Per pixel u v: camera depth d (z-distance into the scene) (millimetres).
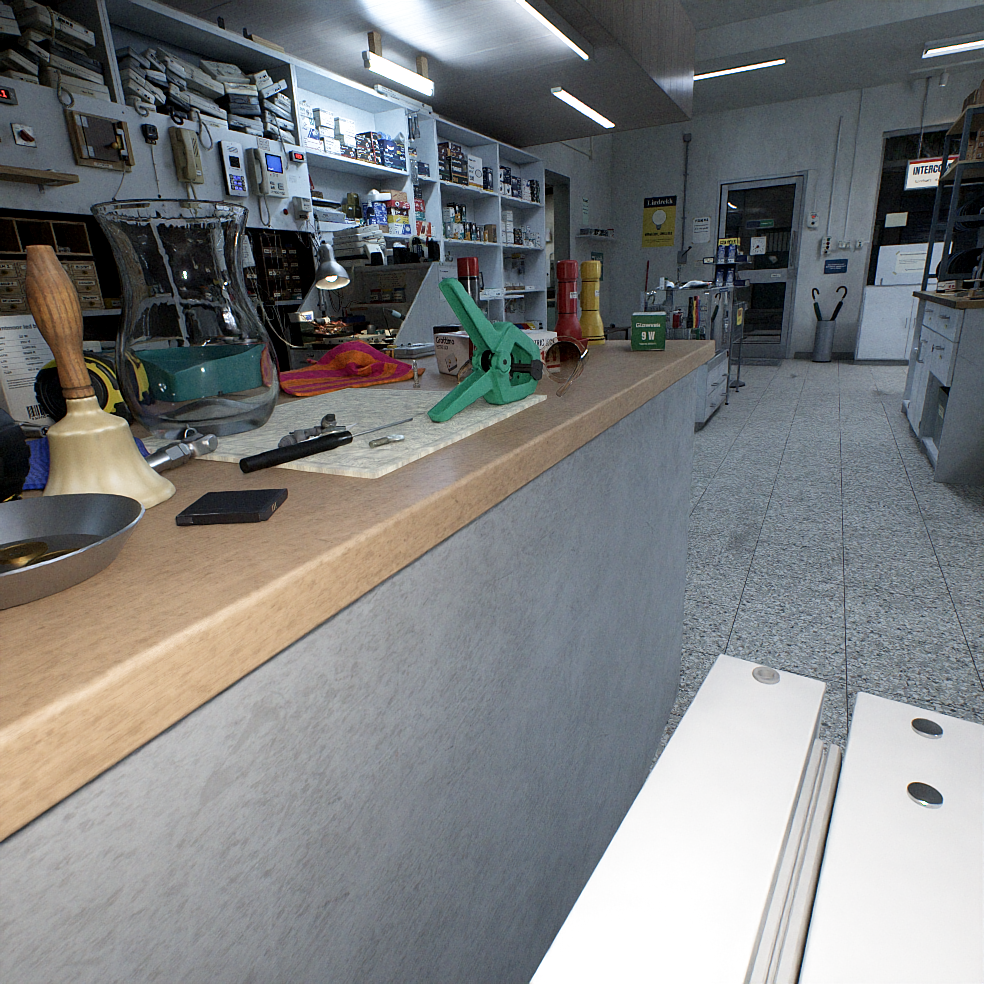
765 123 7202
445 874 533
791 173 7229
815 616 1907
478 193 4881
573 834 871
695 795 186
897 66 6041
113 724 223
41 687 214
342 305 3549
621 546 934
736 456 3654
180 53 2814
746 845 169
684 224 7891
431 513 396
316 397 779
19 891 229
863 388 5602
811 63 5841
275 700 333
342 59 3477
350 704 391
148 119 2483
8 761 193
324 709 370
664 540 1217
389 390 808
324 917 391
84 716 213
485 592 544
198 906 302
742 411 4874
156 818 276
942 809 178
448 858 535
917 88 6501
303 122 3219
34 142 2141
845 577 2142
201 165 2673
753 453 3699
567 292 1222
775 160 7262
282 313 3498
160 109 2571
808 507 2801
